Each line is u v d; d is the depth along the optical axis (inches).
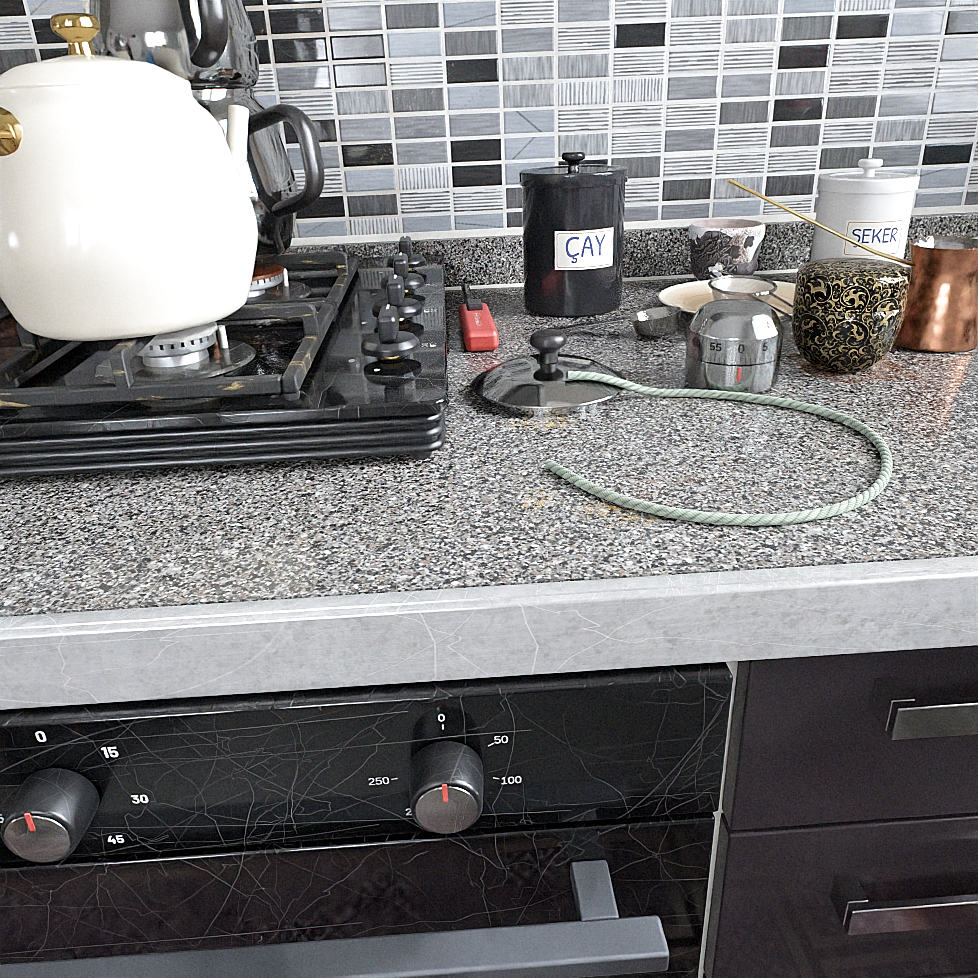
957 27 33.17
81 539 16.10
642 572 14.17
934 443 18.66
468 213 35.24
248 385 18.07
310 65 32.52
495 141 34.07
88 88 16.51
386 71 32.75
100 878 15.23
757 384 21.85
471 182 34.71
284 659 13.68
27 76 16.58
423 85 33.04
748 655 14.15
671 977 17.35
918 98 34.23
